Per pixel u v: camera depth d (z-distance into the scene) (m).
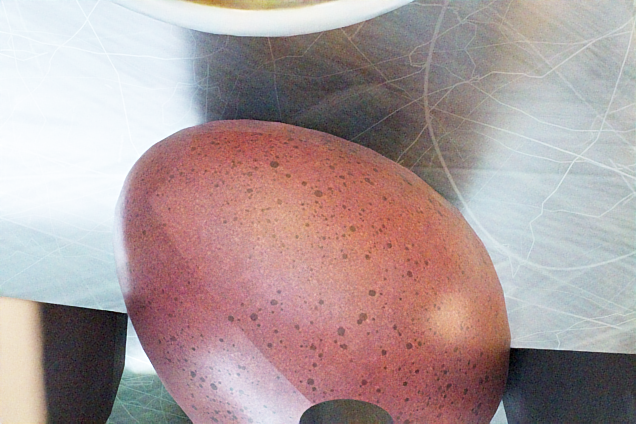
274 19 0.188
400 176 0.201
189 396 0.196
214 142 0.193
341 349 0.184
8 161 0.229
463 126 0.227
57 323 0.170
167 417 0.267
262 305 0.183
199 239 0.185
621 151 0.231
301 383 0.185
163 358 0.195
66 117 0.224
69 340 0.176
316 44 0.217
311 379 0.185
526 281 0.248
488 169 0.233
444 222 0.199
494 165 0.232
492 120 0.227
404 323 0.187
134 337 0.254
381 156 0.206
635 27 0.217
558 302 0.251
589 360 0.177
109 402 0.202
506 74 0.221
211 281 0.185
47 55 0.217
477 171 0.233
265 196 0.186
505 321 0.206
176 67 0.219
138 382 0.261
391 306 0.186
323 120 0.226
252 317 0.184
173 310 0.188
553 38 0.217
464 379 0.194
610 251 0.244
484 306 0.198
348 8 0.187
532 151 0.231
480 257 0.203
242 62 0.219
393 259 0.188
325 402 0.123
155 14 0.187
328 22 0.188
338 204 0.189
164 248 0.188
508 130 0.228
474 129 0.228
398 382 0.187
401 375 0.187
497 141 0.229
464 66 0.220
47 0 0.211
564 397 0.186
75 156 0.229
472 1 0.213
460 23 0.215
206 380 0.190
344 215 0.188
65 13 0.213
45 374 0.168
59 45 0.216
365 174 0.195
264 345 0.184
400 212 0.193
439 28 0.216
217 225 0.185
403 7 0.213
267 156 0.191
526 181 0.234
